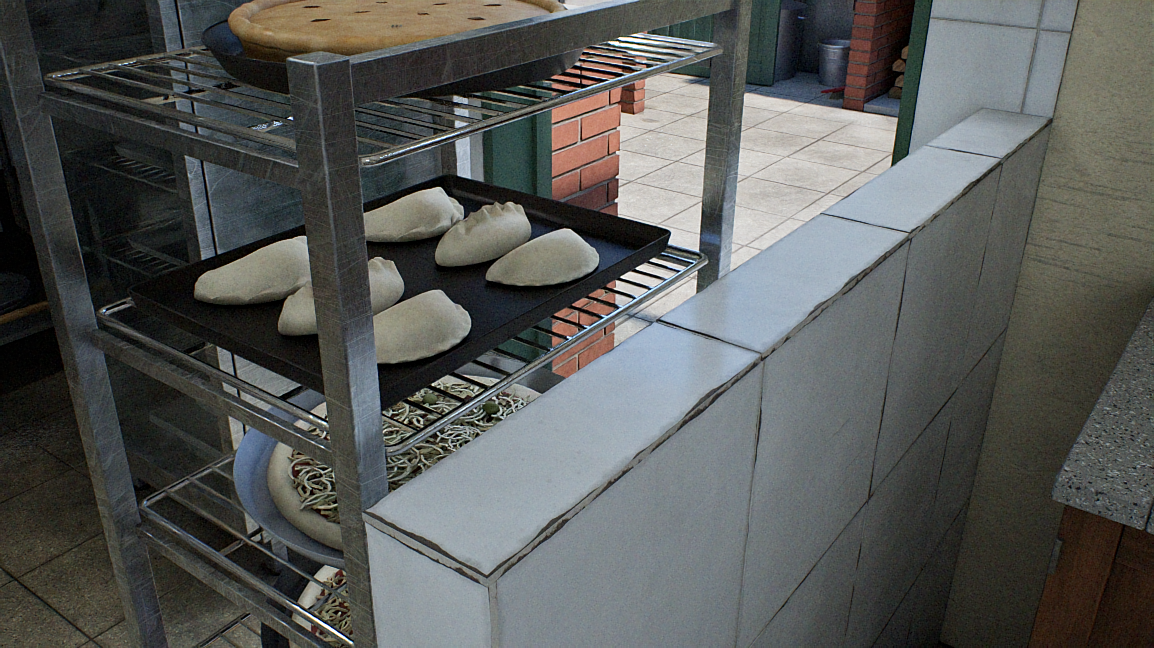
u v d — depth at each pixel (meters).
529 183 2.271
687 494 0.749
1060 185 1.484
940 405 1.362
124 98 0.705
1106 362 1.533
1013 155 1.316
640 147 5.179
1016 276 1.553
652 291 0.899
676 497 0.734
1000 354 1.621
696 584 0.812
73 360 0.838
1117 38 1.374
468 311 0.851
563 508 0.610
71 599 2.127
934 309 1.196
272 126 0.663
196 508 0.937
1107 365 1.533
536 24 0.668
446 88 0.703
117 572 0.946
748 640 0.961
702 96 6.178
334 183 0.557
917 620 1.656
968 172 1.216
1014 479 1.689
